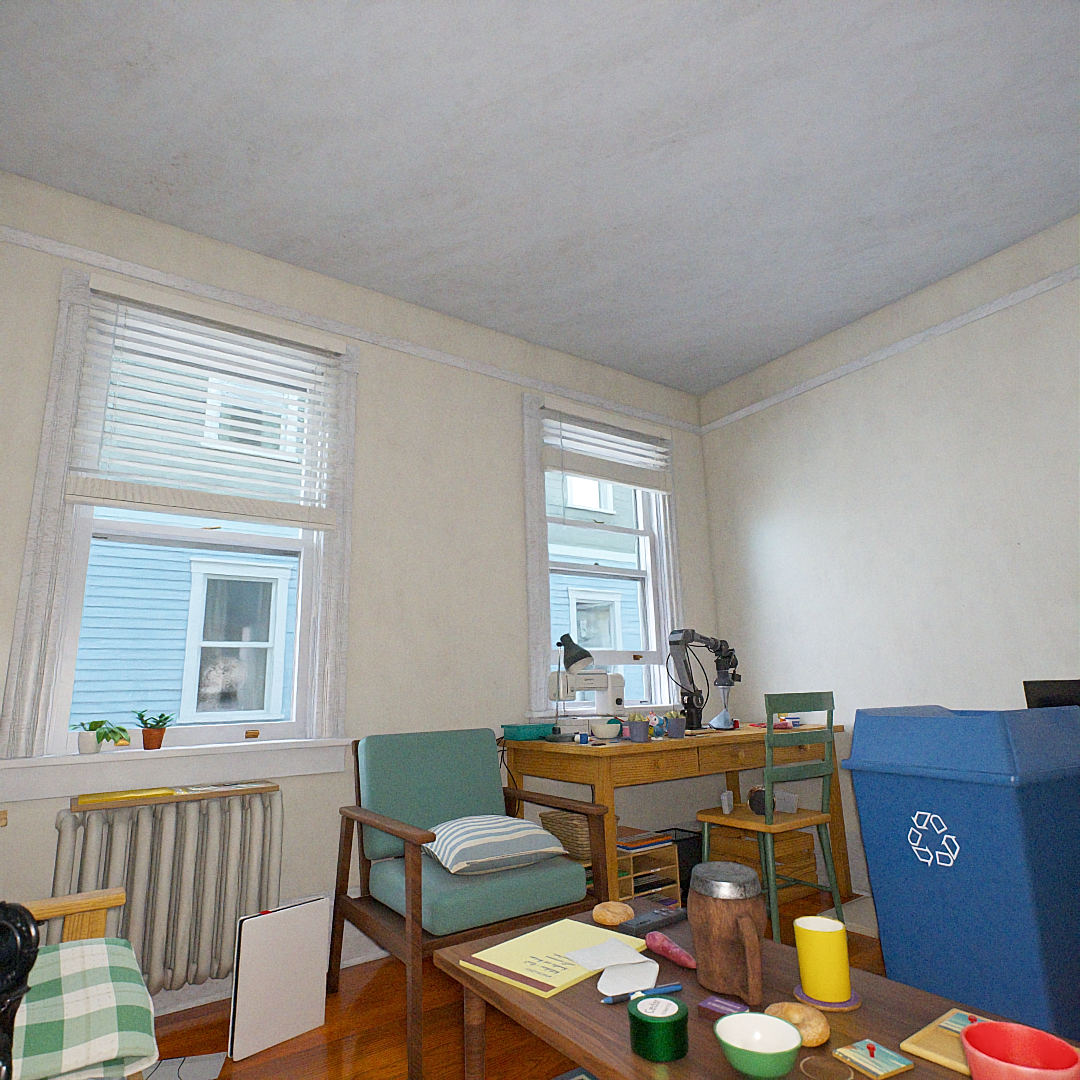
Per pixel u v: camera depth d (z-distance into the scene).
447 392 3.132
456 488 3.058
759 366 3.827
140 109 2.053
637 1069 0.875
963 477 2.879
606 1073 0.888
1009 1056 0.764
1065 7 1.818
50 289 2.287
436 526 2.961
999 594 2.722
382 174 2.336
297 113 2.082
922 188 2.474
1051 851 1.706
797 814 2.564
